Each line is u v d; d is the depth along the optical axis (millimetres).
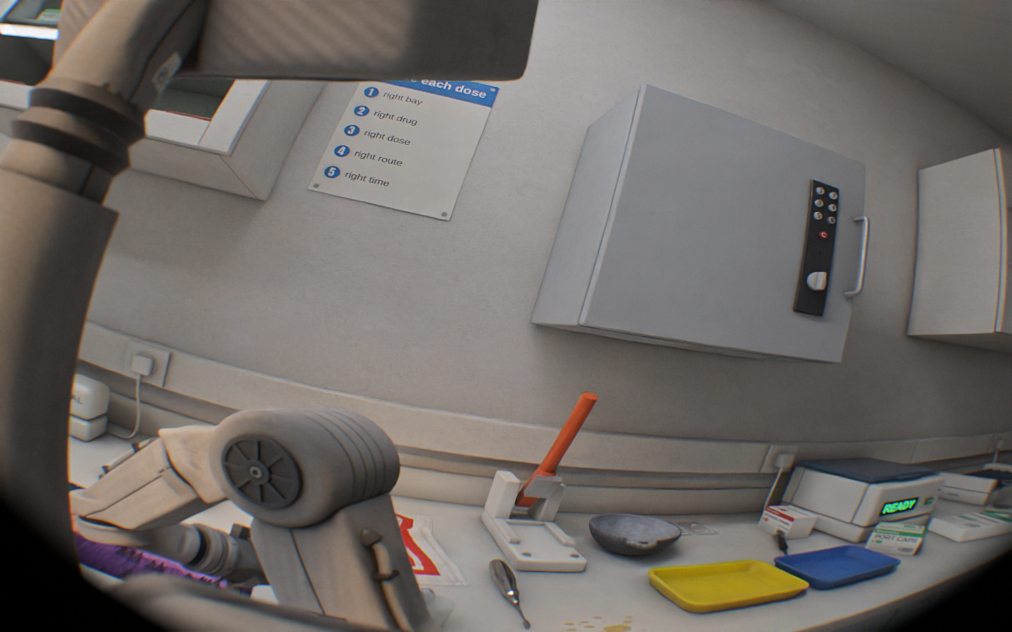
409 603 199
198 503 226
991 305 1018
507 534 688
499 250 1043
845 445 1101
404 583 207
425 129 1053
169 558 248
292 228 953
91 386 652
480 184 1061
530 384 1002
